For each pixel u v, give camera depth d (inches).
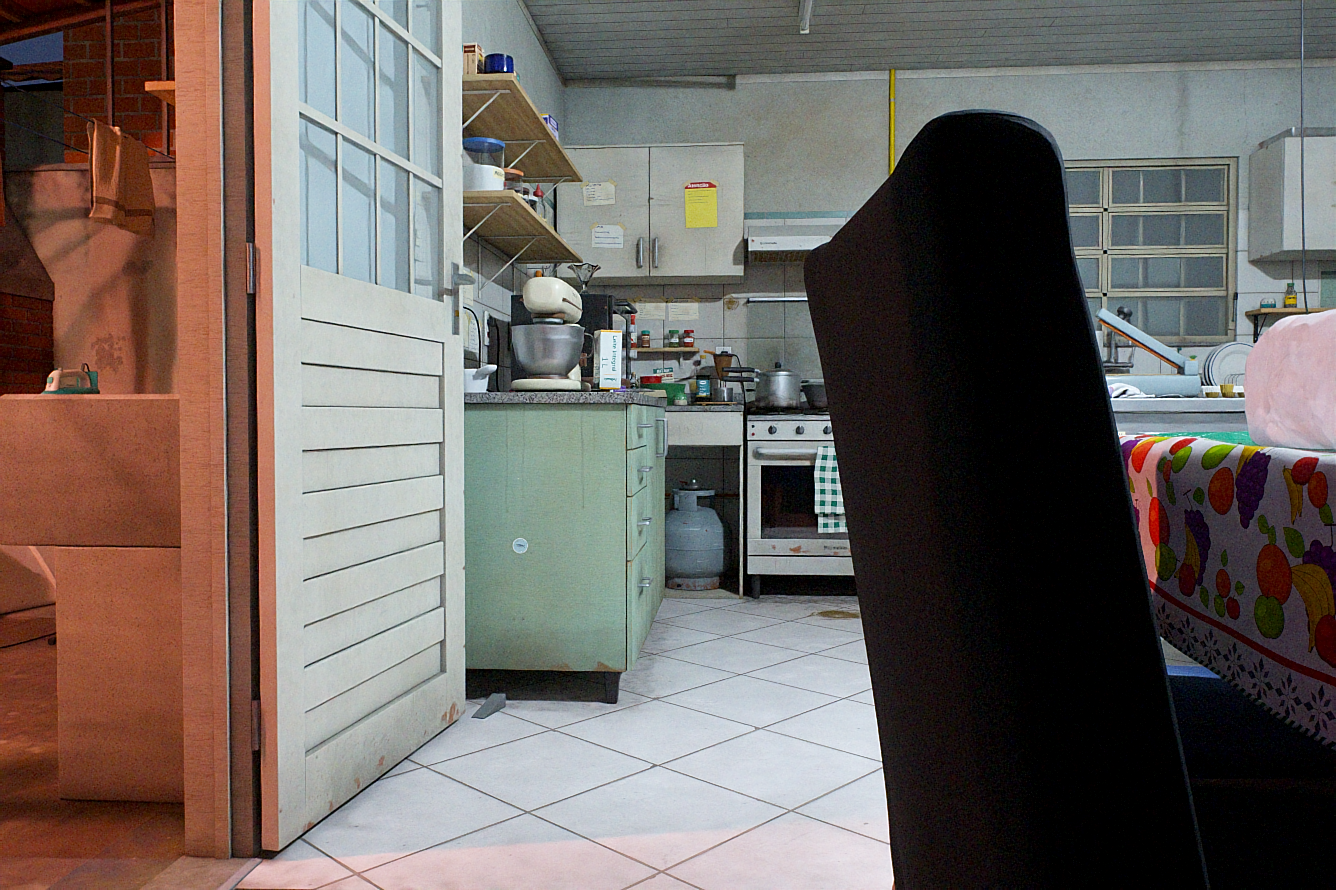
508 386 150.18
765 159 193.60
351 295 81.16
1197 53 182.36
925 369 23.53
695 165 182.95
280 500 71.45
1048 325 20.57
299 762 74.01
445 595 99.83
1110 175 190.01
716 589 180.59
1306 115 185.29
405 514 91.38
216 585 71.03
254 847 72.07
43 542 82.53
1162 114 187.37
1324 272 185.75
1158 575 37.05
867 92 191.69
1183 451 35.18
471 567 110.44
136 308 204.78
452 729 101.77
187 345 71.24
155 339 204.62
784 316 194.08
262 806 71.66
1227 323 188.46
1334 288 185.67
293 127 72.85
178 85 70.80
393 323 88.38
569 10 162.90
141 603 81.97
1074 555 20.65
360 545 84.06
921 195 21.80
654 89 195.00
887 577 29.71
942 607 24.82
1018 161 20.49
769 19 166.63
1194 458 34.17
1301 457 28.37
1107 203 190.11
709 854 72.71
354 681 82.40
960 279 21.03
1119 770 20.82
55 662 129.60
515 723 103.75
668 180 183.43
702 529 178.06
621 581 109.11
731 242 182.78
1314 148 173.41
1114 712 20.76
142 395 81.81
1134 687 20.76
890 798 36.84
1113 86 187.96
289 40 72.29
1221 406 103.32
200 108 70.71
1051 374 20.57
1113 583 20.67
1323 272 185.76
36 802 82.57
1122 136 188.06
